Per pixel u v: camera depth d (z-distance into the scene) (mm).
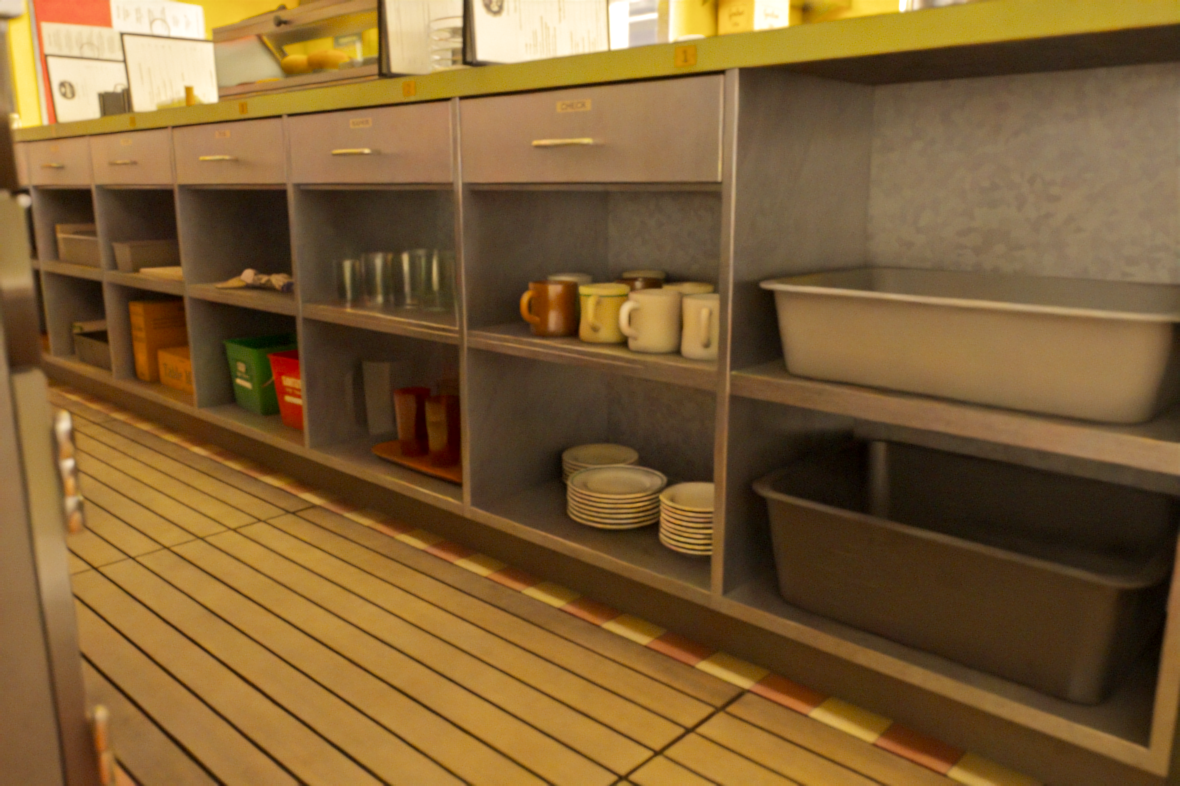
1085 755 1125
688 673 1429
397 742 1253
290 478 2381
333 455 2147
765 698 1364
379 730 1281
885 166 1543
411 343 2376
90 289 3450
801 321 1268
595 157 1443
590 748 1239
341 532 2011
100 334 3361
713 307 1401
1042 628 1113
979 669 1188
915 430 1579
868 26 1101
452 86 1629
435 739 1261
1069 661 1101
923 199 1508
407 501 2047
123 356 3000
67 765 817
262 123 2115
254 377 2477
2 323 733
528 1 1615
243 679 1426
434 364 2440
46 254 3326
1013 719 1124
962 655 1198
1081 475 1408
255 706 1341
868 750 1234
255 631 1567
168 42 2676
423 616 1619
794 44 1170
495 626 1581
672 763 1207
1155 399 1031
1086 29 946
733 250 1300
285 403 2375
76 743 821
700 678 1414
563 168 1493
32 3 6197
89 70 3121
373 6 1761
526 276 1827
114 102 2969
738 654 1471
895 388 1201
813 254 1465
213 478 2384
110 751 833
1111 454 1007
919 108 1490
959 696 1167
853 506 1579
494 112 1583
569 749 1249
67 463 771
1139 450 988
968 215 1463
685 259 1856
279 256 2712
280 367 2347
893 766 1200
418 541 1958
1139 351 998
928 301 1118
